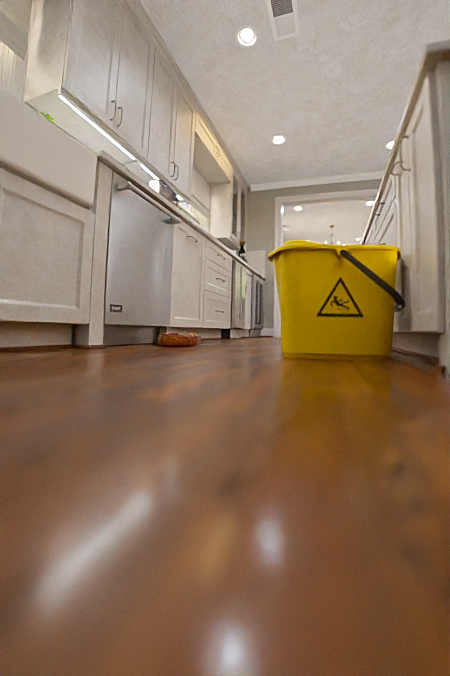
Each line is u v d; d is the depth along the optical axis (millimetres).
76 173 1141
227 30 2071
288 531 139
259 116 3017
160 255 1778
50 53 1440
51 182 1036
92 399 393
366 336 1042
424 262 875
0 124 849
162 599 100
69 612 92
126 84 1850
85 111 1555
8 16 1346
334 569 115
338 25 1995
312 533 138
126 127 1874
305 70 2408
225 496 171
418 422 316
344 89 2593
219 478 193
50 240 1069
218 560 121
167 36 2125
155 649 82
